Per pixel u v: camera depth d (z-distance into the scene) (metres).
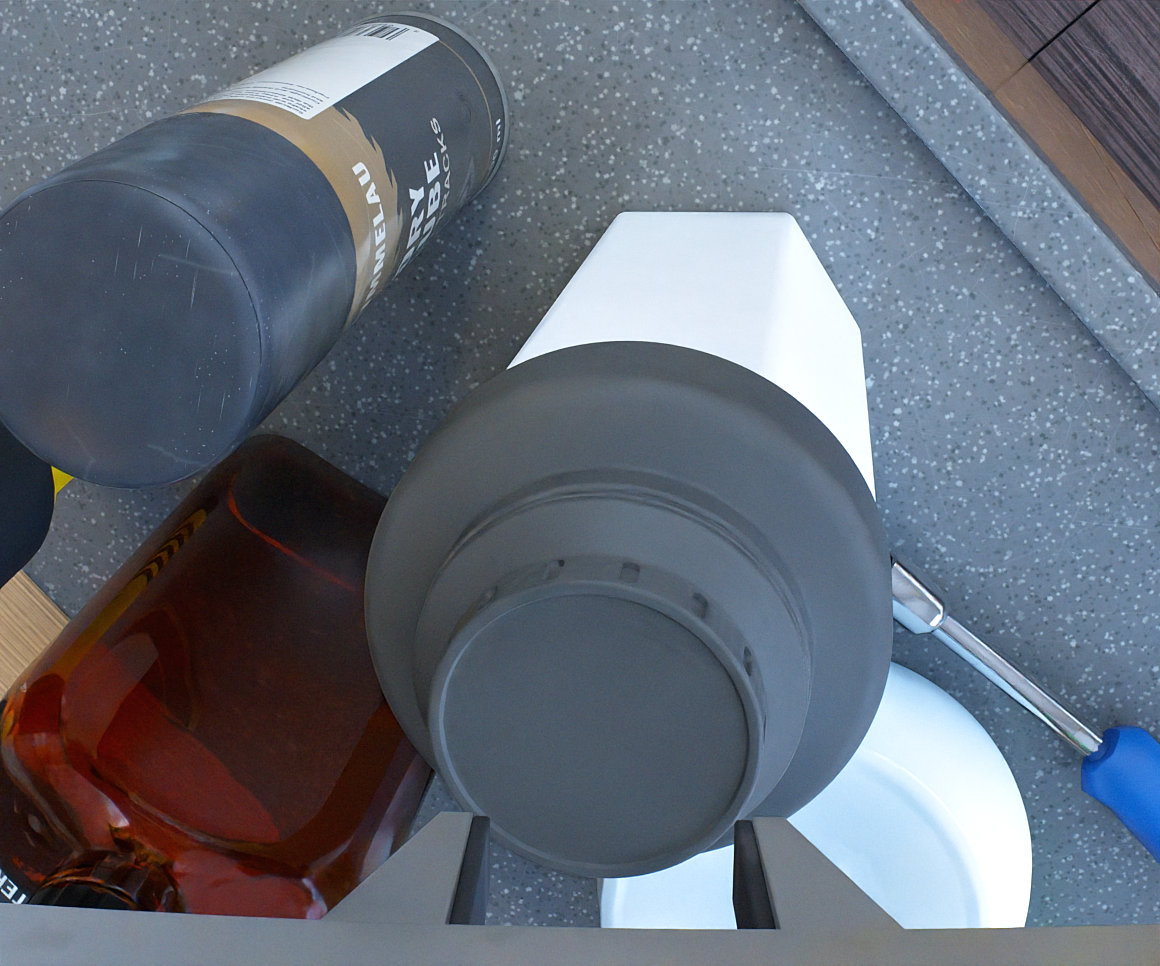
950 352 0.474
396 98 0.390
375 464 0.505
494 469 0.303
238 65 0.480
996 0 1.349
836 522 0.300
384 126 0.372
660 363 0.309
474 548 0.290
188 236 0.279
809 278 0.436
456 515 0.306
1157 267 0.775
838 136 0.463
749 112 0.465
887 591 0.306
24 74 0.489
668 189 0.473
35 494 0.364
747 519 0.297
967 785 0.454
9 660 0.497
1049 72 1.357
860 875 0.442
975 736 0.475
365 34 0.430
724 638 0.273
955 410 0.478
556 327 0.363
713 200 0.472
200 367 0.284
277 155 0.318
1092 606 0.488
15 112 0.492
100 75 0.486
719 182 0.471
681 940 0.111
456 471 0.306
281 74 0.372
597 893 0.533
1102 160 1.124
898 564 0.472
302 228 0.307
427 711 0.282
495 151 0.463
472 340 0.491
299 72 0.375
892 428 0.482
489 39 0.469
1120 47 1.345
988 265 0.467
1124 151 1.365
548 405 0.302
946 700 0.484
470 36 0.468
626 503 0.286
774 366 0.336
